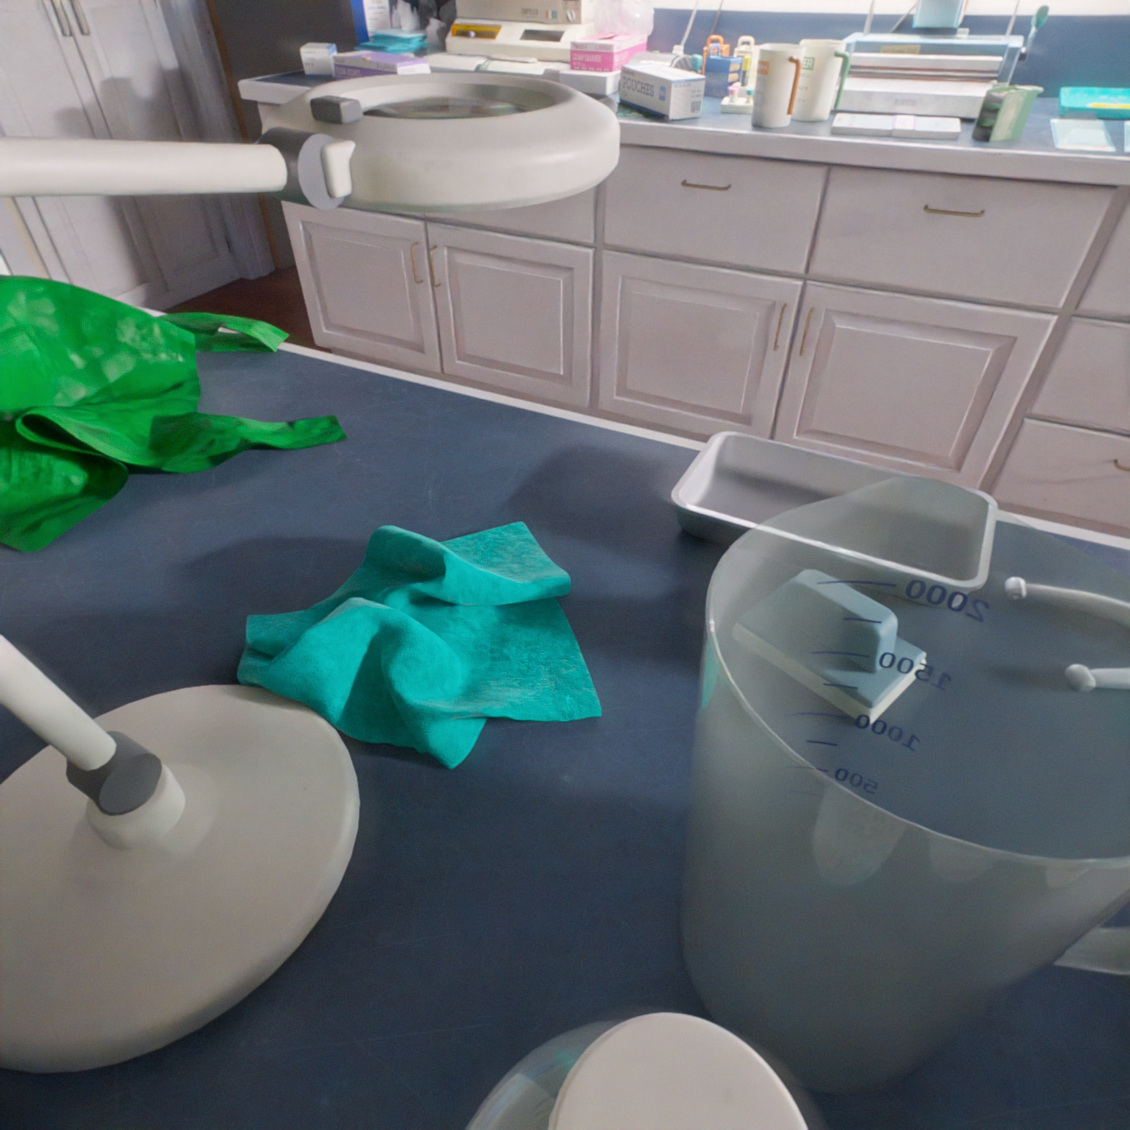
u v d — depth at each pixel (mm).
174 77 2837
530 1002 310
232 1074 292
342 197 303
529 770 394
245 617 482
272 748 378
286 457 629
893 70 1832
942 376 1742
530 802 380
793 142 1581
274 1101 286
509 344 2212
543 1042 299
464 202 301
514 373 2277
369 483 600
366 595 484
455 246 2098
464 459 627
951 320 1666
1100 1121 283
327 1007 309
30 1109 286
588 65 1990
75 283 2711
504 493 589
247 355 778
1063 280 1539
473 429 665
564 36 2076
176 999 294
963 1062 296
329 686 395
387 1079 290
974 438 1794
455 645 455
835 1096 287
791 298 1784
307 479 604
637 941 328
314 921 327
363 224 2190
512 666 446
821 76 1635
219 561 525
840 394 1868
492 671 443
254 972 305
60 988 296
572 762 398
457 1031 302
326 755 378
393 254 2206
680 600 495
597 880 349
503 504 578
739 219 1732
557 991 313
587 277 1978
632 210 1825
